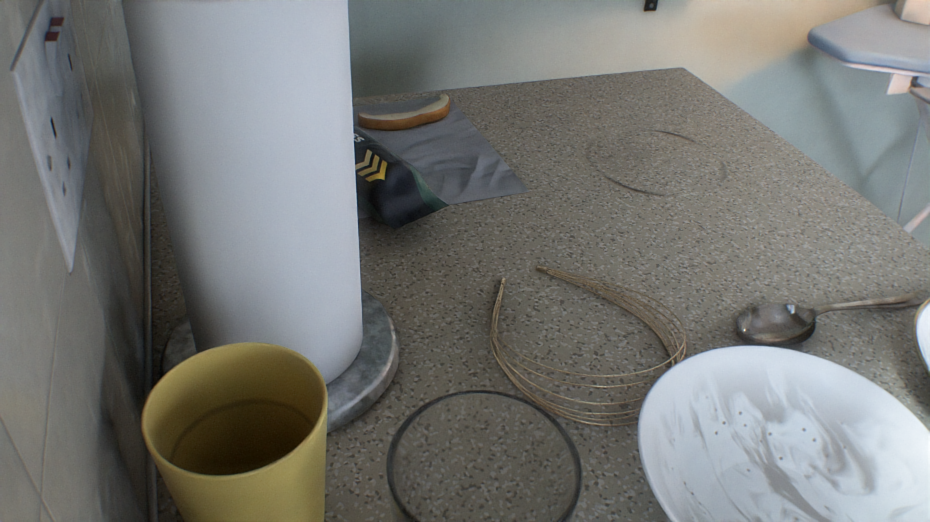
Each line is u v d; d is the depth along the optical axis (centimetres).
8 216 21.2
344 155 36.1
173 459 31.7
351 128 36.6
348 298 41.1
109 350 34.2
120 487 30.8
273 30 29.5
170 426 31.5
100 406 30.0
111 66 50.5
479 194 62.7
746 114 78.7
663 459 36.3
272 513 29.4
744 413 40.4
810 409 39.9
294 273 36.9
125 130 53.7
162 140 32.8
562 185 64.8
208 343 40.2
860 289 54.7
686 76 86.4
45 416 21.7
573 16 121.2
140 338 44.7
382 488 38.7
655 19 126.7
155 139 33.3
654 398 37.5
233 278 36.4
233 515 28.6
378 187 54.8
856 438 38.4
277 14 29.3
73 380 26.1
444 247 56.4
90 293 32.0
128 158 53.1
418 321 49.4
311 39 30.9
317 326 39.7
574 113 76.7
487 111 76.1
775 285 54.6
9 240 20.9
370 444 41.0
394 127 70.8
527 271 54.5
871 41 112.2
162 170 34.3
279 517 29.8
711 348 48.7
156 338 46.9
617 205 62.5
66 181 29.7
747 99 144.4
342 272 39.5
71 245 28.9
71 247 28.9
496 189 63.5
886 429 37.5
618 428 42.8
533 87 81.6
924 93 108.2
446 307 50.7
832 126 157.0
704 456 39.2
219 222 34.4
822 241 59.7
